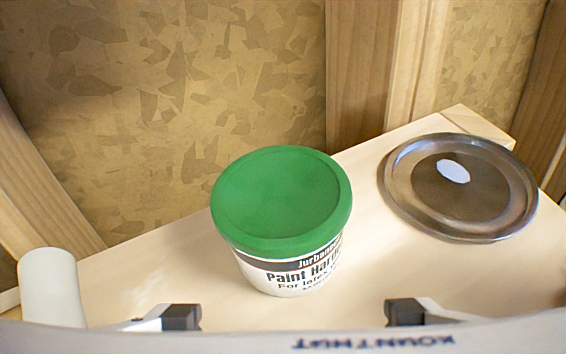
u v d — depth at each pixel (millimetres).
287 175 283
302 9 453
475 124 428
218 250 340
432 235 327
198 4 396
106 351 67
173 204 561
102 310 308
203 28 414
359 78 452
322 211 254
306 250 239
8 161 315
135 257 344
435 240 324
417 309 110
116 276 331
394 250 321
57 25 344
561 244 302
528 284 282
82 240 449
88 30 362
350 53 449
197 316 123
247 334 75
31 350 64
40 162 408
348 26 431
